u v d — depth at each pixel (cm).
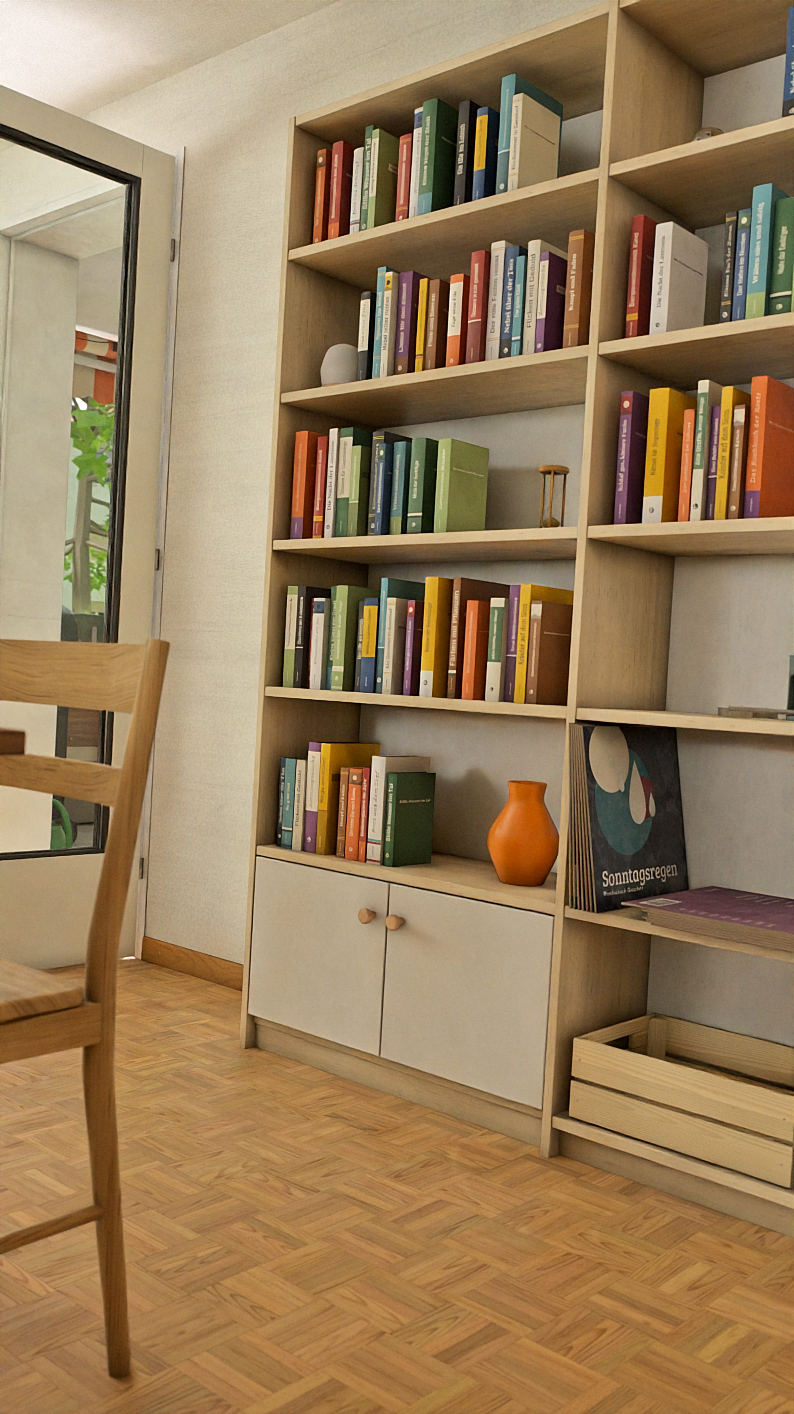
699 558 232.9
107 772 144.0
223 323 328.3
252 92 322.3
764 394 197.3
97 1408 136.8
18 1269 166.8
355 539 250.1
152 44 328.0
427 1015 235.2
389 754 283.6
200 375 334.3
